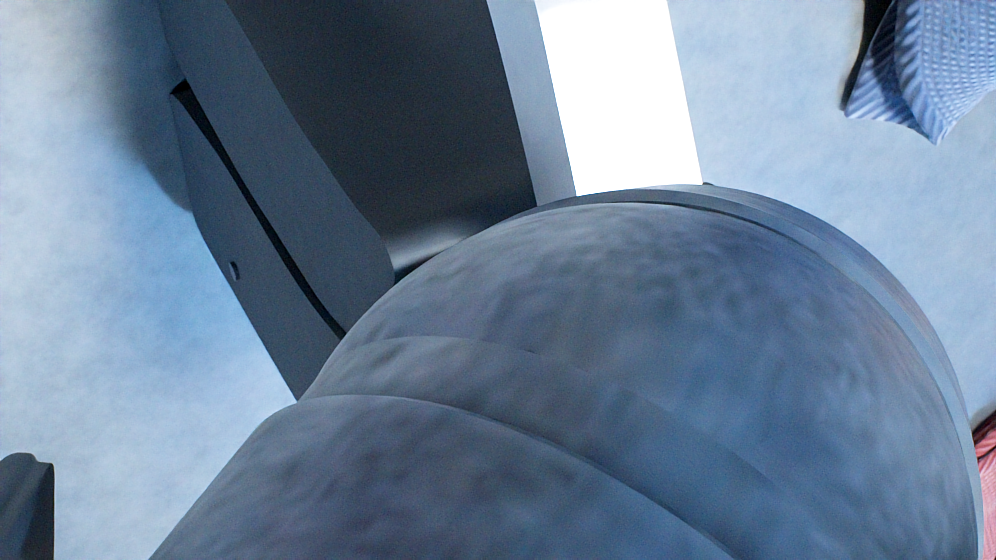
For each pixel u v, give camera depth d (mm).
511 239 112
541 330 103
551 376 101
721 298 104
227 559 96
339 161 239
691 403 99
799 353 103
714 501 96
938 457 107
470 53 256
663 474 97
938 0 368
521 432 97
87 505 373
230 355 366
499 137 241
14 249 328
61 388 352
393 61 255
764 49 382
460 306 107
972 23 367
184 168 334
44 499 107
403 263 224
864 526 100
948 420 113
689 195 126
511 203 229
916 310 137
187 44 299
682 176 201
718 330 102
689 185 143
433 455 97
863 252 140
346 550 93
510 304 105
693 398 99
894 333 113
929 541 104
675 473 97
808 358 103
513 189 231
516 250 110
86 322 345
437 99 248
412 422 99
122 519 379
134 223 337
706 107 385
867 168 419
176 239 343
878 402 104
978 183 440
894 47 383
